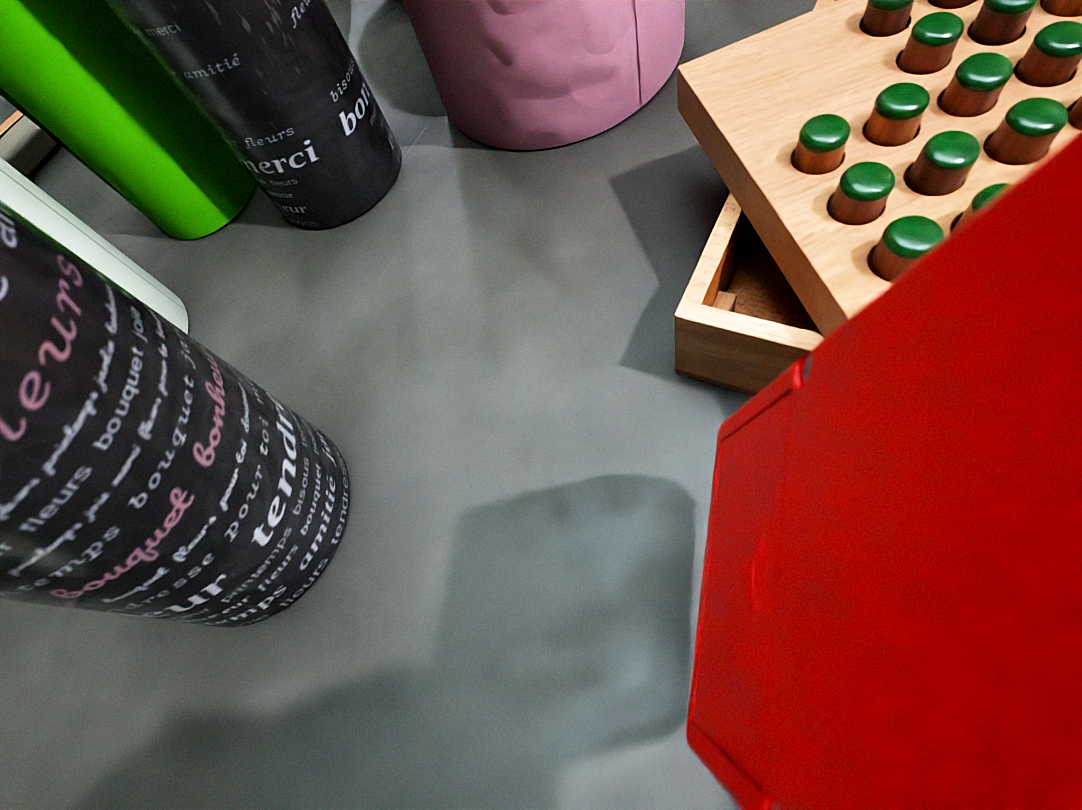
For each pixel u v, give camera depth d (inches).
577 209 7.90
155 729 6.27
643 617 5.52
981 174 4.72
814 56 5.72
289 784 5.68
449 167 8.92
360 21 11.43
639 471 6.13
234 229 9.62
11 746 6.62
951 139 4.53
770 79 5.74
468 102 8.26
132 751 6.23
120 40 7.52
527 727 5.37
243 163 8.15
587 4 6.81
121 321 4.15
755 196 5.37
